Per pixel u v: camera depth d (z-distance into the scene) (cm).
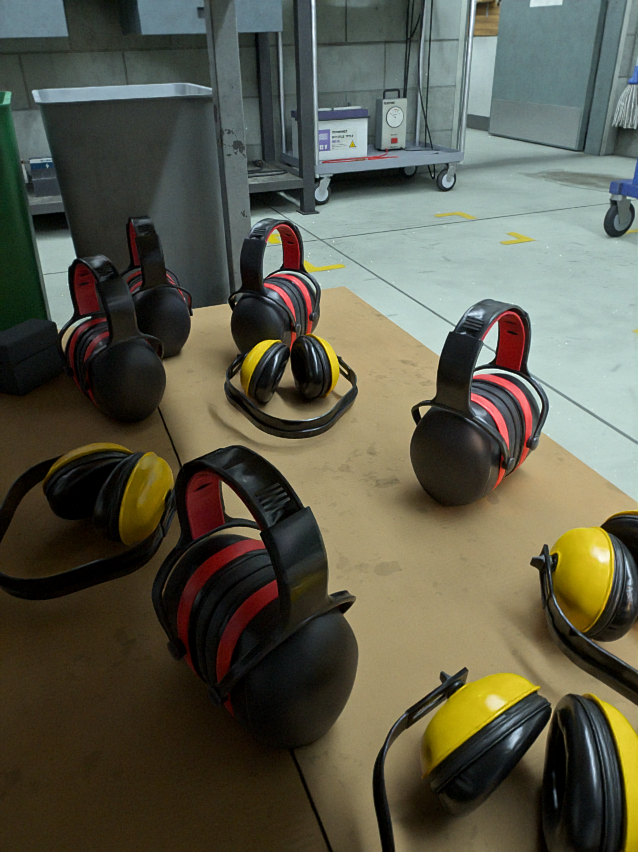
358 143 305.6
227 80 103.4
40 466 64.8
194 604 42.8
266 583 41.9
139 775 42.7
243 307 91.0
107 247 117.2
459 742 36.8
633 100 360.2
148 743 44.6
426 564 59.0
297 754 43.7
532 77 425.8
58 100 134.0
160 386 80.8
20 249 112.4
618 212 230.0
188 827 39.8
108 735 45.2
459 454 60.7
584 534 50.9
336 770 42.7
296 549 36.6
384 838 36.0
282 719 39.5
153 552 58.0
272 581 42.1
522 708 38.1
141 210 116.3
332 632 40.6
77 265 77.6
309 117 260.9
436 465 62.6
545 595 49.9
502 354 67.2
